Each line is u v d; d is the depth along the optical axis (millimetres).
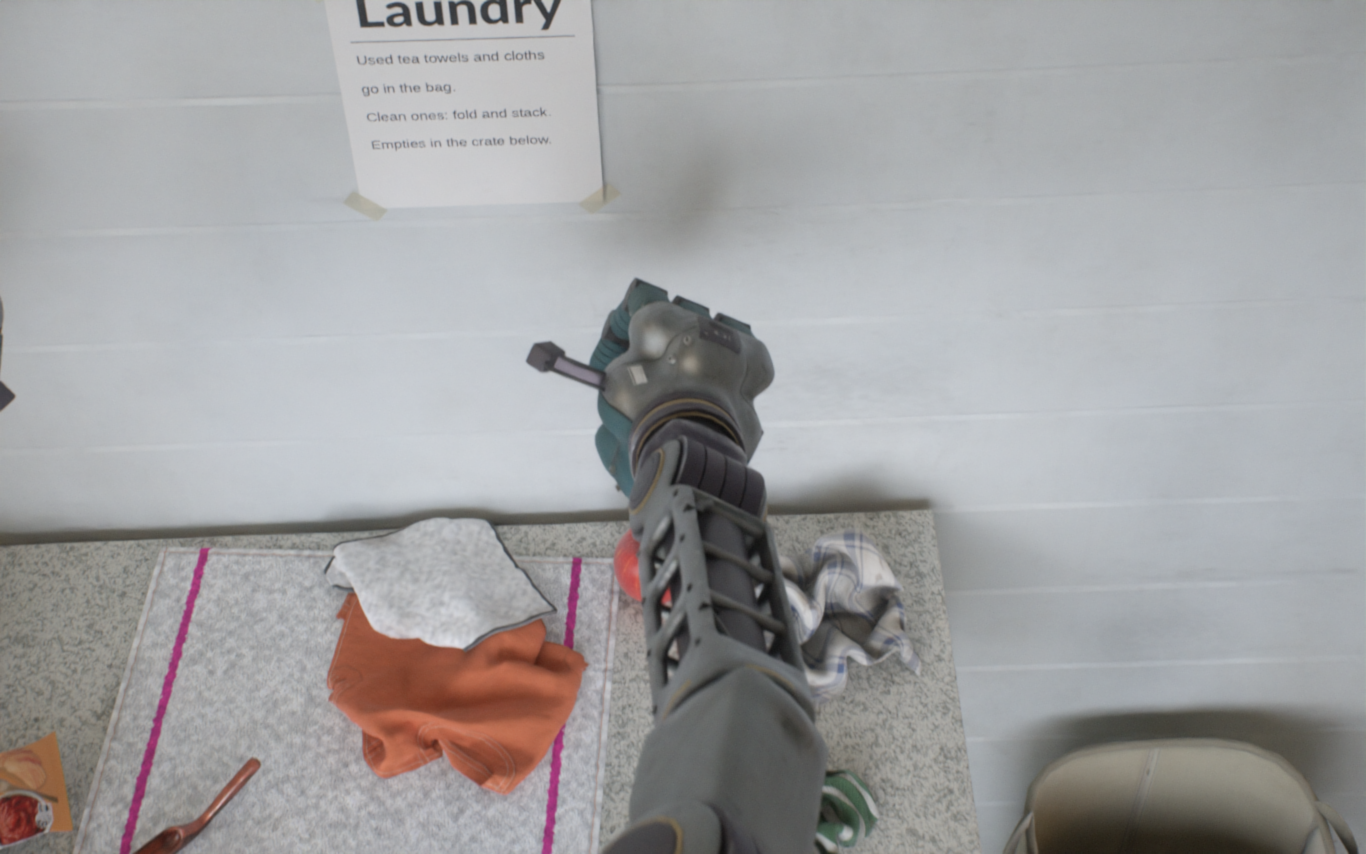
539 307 2004
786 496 2218
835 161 1883
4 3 1737
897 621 2077
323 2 1743
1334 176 1918
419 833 1964
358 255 1947
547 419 2119
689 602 1282
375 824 1971
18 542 2234
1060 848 2641
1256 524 2277
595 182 1886
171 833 1959
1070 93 1837
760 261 1969
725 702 1168
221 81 1799
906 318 2032
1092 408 2133
